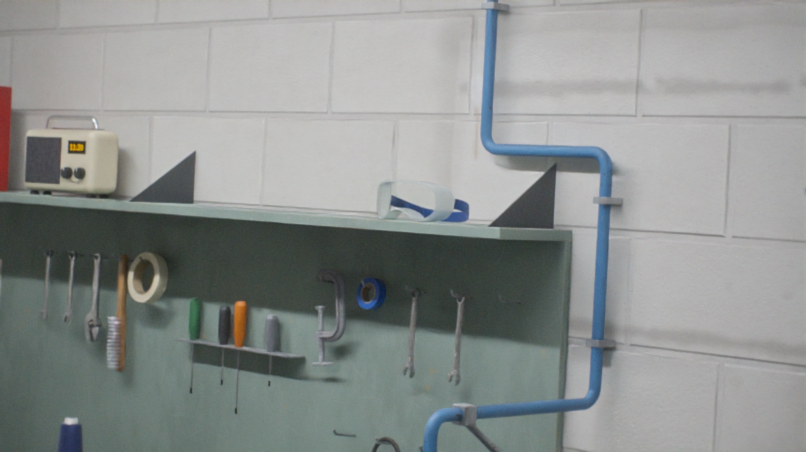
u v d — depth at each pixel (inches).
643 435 122.21
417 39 138.26
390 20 140.45
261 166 151.19
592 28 126.02
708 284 118.65
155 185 154.17
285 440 146.92
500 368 130.36
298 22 148.28
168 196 155.22
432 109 137.01
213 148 155.66
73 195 170.68
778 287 114.81
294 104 148.26
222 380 151.67
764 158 115.77
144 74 162.91
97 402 165.58
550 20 128.77
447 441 133.98
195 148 157.43
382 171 140.72
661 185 121.51
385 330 138.88
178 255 157.42
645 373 122.19
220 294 153.21
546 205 127.31
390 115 140.38
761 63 116.04
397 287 138.04
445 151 135.94
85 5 169.69
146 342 160.46
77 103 170.27
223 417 152.61
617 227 124.12
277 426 147.65
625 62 123.90
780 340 114.63
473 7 134.17
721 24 118.30
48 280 169.20
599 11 125.64
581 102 126.61
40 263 172.62
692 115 119.85
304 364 145.45
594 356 123.28
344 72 144.06
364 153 142.19
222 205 154.83
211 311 154.03
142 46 163.21
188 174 156.64
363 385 140.51
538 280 127.95
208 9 156.52
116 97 165.88
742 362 116.77
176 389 157.26
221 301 153.10
